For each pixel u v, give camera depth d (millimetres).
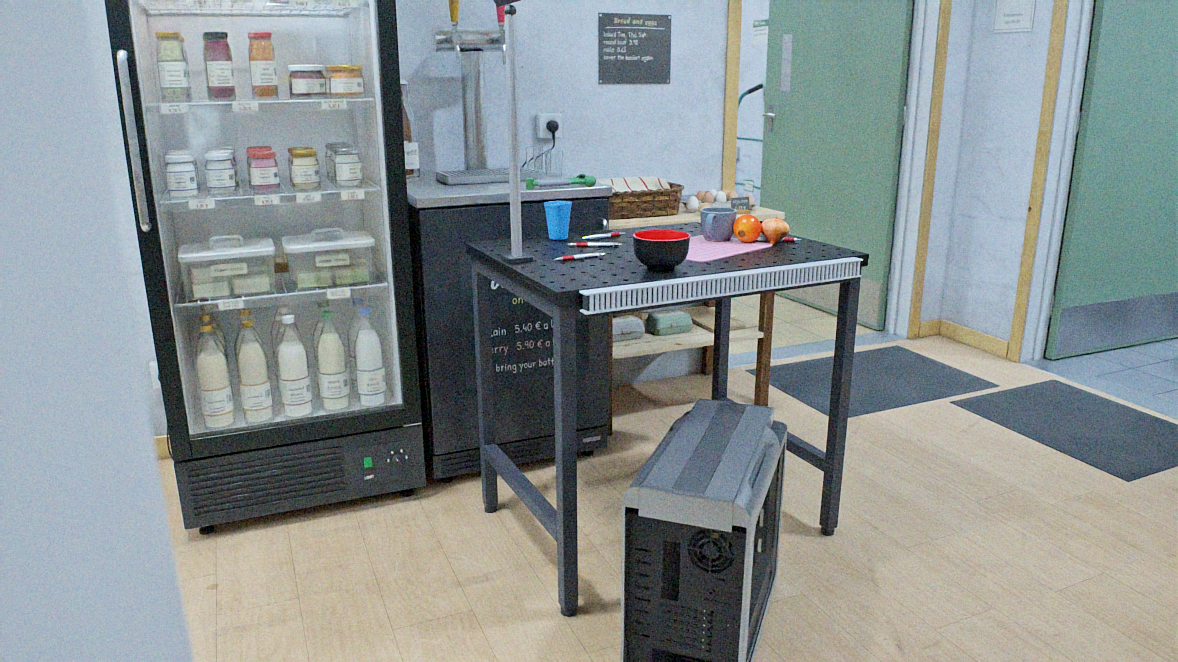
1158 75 3442
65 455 304
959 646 1805
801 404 3187
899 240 3932
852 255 2026
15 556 230
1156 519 2314
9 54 287
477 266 2167
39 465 268
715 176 3322
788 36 4415
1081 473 2600
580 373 2611
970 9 3626
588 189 2453
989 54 3588
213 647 1810
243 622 1898
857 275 2004
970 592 1999
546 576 2086
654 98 3127
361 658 1782
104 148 482
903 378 3447
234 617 1916
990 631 1852
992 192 3667
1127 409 3098
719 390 2657
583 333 2578
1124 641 1804
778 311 4468
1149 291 3787
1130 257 3673
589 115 3041
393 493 2509
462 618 1920
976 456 2731
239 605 1961
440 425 2466
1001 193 3623
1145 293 3779
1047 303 3588
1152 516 2331
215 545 2219
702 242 2176
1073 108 3346
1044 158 3388
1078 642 1806
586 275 1825
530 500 2028
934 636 1840
